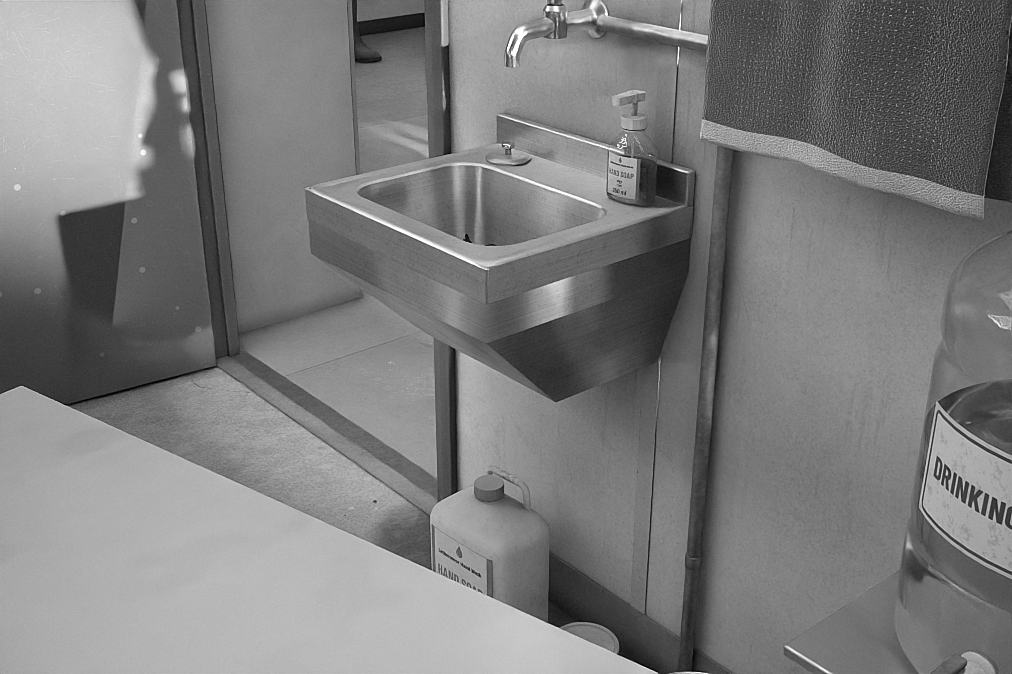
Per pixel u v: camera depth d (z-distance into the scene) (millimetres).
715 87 1372
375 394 2861
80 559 395
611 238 1542
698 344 1694
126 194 2703
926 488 996
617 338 1654
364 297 3393
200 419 2750
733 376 1659
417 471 2541
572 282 1524
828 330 1512
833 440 1554
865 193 1416
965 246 1335
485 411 2148
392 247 1559
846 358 1503
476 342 1520
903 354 1436
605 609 2026
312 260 3244
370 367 2992
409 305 1587
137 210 2730
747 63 1333
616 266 1569
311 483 2503
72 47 2528
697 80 1565
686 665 1869
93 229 2689
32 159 2562
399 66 6093
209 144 2813
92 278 2727
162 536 407
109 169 2662
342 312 3298
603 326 1612
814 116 1288
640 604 1952
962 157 1166
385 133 4950
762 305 1584
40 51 2495
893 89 1200
